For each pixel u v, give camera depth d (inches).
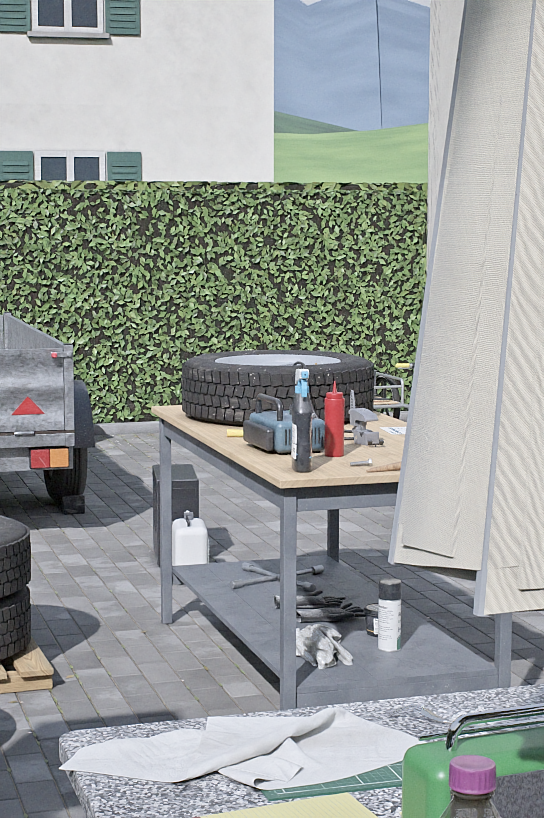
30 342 296.59
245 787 73.34
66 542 260.72
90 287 382.48
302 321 400.36
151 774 74.86
